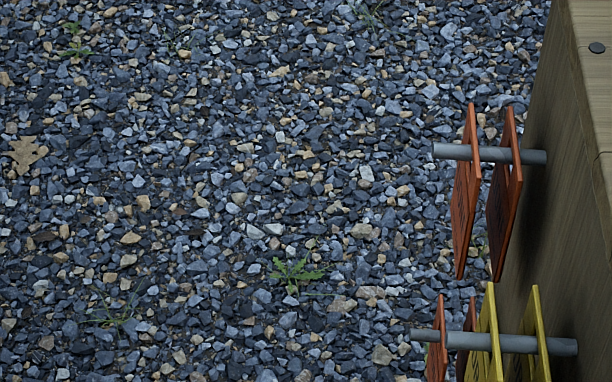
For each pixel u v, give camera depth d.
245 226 2.015
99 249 1.977
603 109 0.480
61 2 2.425
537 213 0.600
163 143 2.151
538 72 0.602
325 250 1.973
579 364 0.496
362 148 2.130
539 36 2.338
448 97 2.223
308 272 1.935
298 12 2.398
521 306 0.647
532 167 0.616
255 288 1.923
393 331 1.853
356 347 1.834
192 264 1.943
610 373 0.442
